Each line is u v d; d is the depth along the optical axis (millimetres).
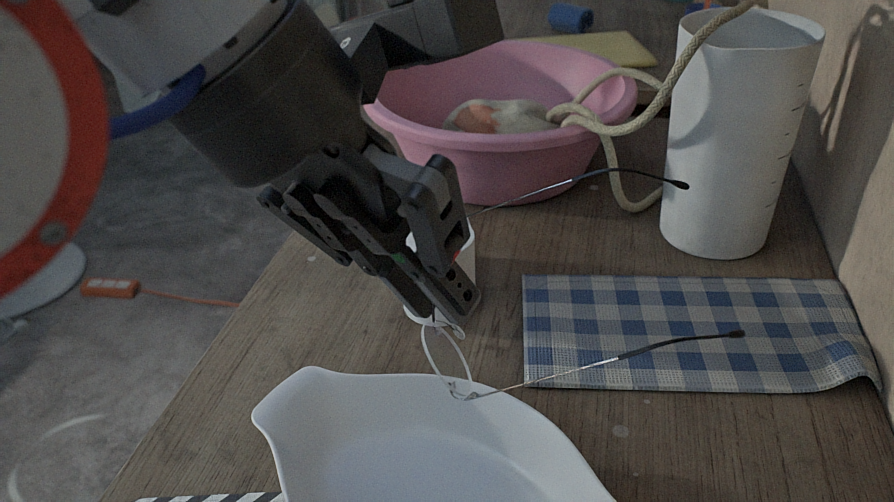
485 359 636
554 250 772
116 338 1868
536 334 650
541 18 1386
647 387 597
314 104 290
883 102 646
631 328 657
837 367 594
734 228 722
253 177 300
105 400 1685
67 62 149
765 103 645
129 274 2104
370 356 643
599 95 921
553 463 506
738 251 739
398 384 557
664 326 658
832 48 812
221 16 261
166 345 1840
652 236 789
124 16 253
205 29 260
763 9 712
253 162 294
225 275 2086
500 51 996
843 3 787
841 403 581
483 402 545
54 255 162
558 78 976
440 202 305
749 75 631
